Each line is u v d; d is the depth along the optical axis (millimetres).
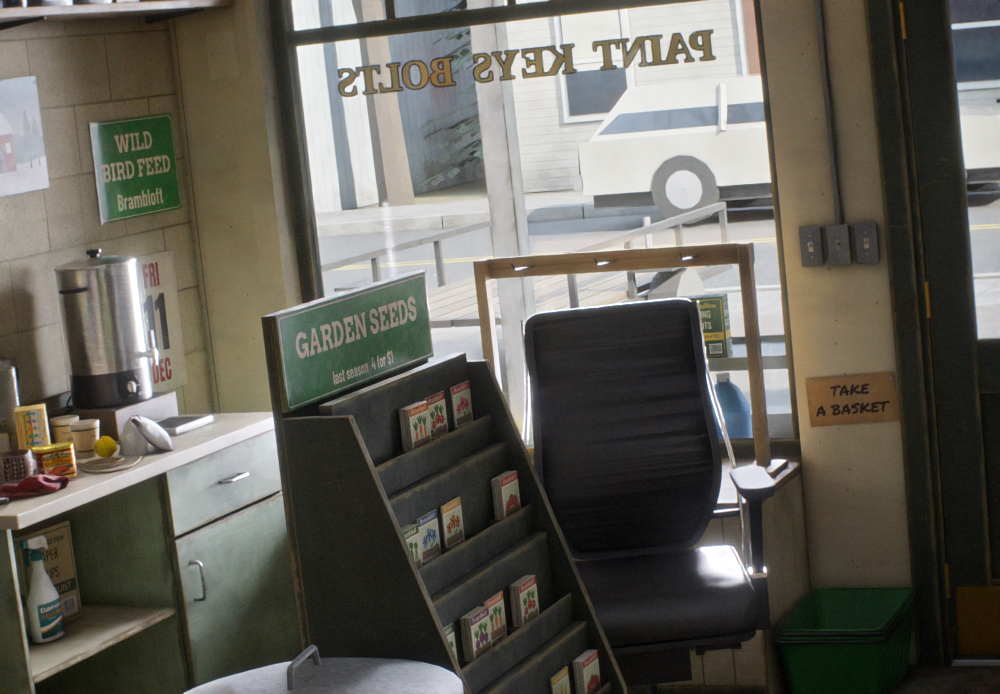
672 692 5920
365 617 3771
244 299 6822
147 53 6651
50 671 5158
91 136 6353
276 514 6151
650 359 5339
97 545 5750
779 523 5965
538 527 4258
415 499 3881
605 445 5255
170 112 6762
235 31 6678
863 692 5768
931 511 6035
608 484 5248
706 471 5244
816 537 6203
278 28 6730
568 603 4237
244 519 5989
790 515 6065
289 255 6791
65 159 6233
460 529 4034
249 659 5977
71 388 6068
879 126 5915
